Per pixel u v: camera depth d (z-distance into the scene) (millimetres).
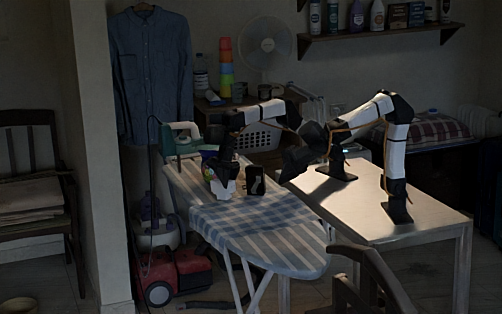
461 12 5089
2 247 4487
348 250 2070
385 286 1895
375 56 4965
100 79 3494
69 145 4290
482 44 5200
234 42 4613
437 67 5147
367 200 2874
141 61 4082
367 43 4919
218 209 2789
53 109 4360
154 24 4022
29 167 4407
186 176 3151
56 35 4118
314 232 2565
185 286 3988
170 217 4444
